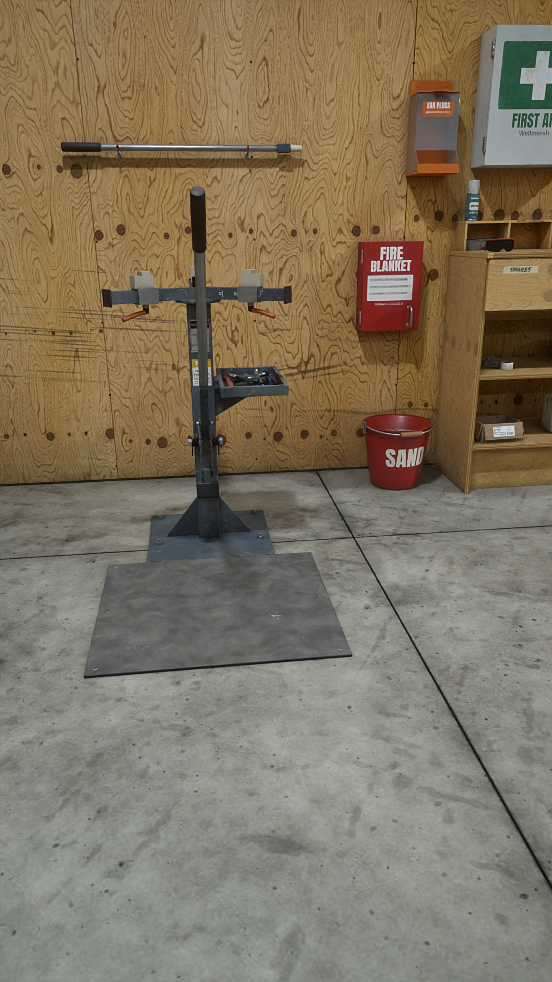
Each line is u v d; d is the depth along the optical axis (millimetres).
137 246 2764
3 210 2665
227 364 2965
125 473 3074
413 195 2825
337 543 2443
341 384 3055
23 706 1620
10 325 2808
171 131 2643
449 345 2968
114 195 2693
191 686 1682
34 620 1979
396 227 2859
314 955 1061
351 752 1464
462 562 2293
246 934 1093
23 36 2489
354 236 2851
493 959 1054
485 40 2631
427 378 3094
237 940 1084
